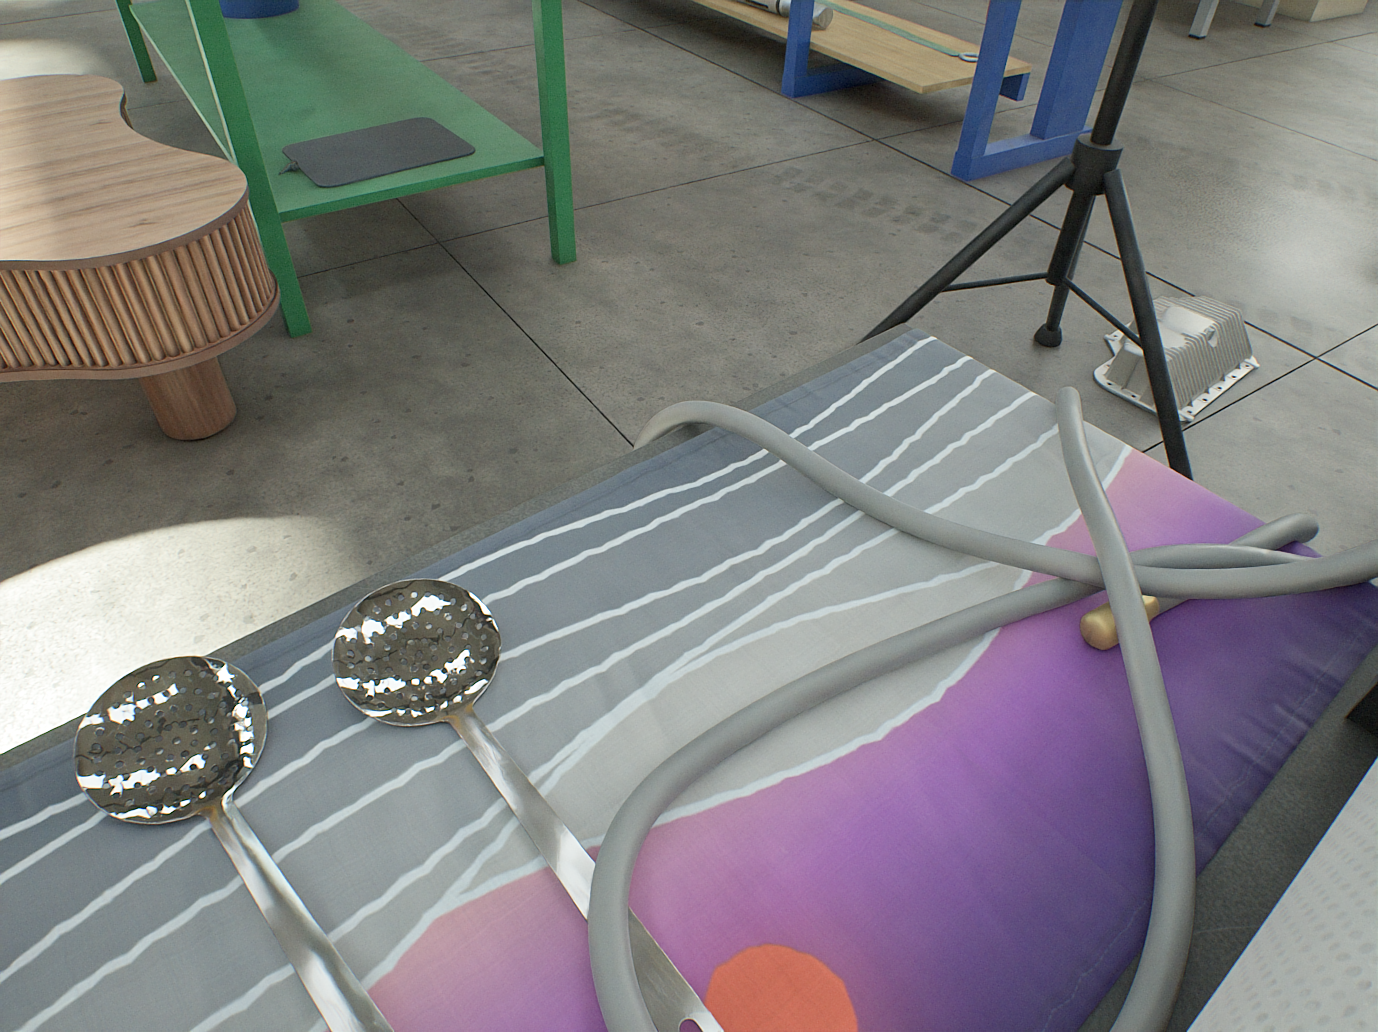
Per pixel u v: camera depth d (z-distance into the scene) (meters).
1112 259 1.972
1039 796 0.321
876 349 0.542
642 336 1.666
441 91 2.008
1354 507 1.368
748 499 0.437
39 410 1.447
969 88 2.848
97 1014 0.257
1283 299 1.866
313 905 0.284
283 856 0.296
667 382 1.557
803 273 1.869
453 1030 0.259
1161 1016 0.256
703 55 3.014
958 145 2.247
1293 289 1.902
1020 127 2.591
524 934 0.280
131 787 0.307
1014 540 0.393
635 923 0.277
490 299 1.751
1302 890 0.189
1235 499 1.373
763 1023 0.263
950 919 0.288
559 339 1.649
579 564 0.401
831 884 0.295
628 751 0.331
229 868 0.292
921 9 3.610
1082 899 0.293
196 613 1.140
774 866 0.300
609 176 2.217
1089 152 1.102
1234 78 3.076
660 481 0.443
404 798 0.314
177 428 1.372
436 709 0.342
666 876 0.296
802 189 2.194
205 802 0.307
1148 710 0.327
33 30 3.107
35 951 0.269
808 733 0.339
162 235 1.101
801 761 0.330
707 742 0.319
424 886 0.290
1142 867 0.302
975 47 2.638
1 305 1.101
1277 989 0.160
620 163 2.281
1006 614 0.373
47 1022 0.255
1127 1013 0.259
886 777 0.326
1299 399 1.586
